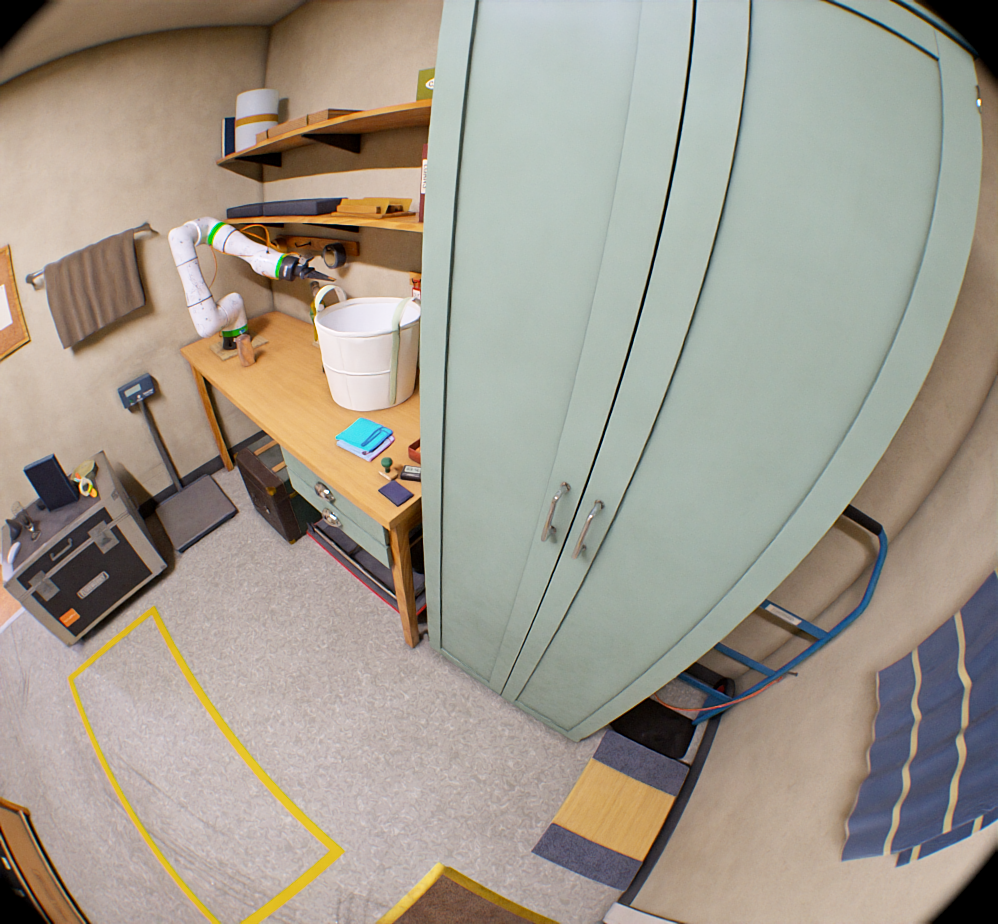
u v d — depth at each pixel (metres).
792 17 0.112
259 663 1.332
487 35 0.311
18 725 0.557
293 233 1.575
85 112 0.490
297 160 1.308
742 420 0.423
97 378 1.249
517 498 0.743
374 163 1.122
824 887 0.192
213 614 1.448
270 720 1.160
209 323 1.321
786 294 0.319
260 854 0.729
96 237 0.933
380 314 1.367
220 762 0.966
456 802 1.040
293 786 0.981
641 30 0.222
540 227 0.452
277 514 1.674
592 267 0.444
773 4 0.112
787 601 1.025
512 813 1.019
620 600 0.714
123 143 0.772
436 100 0.403
